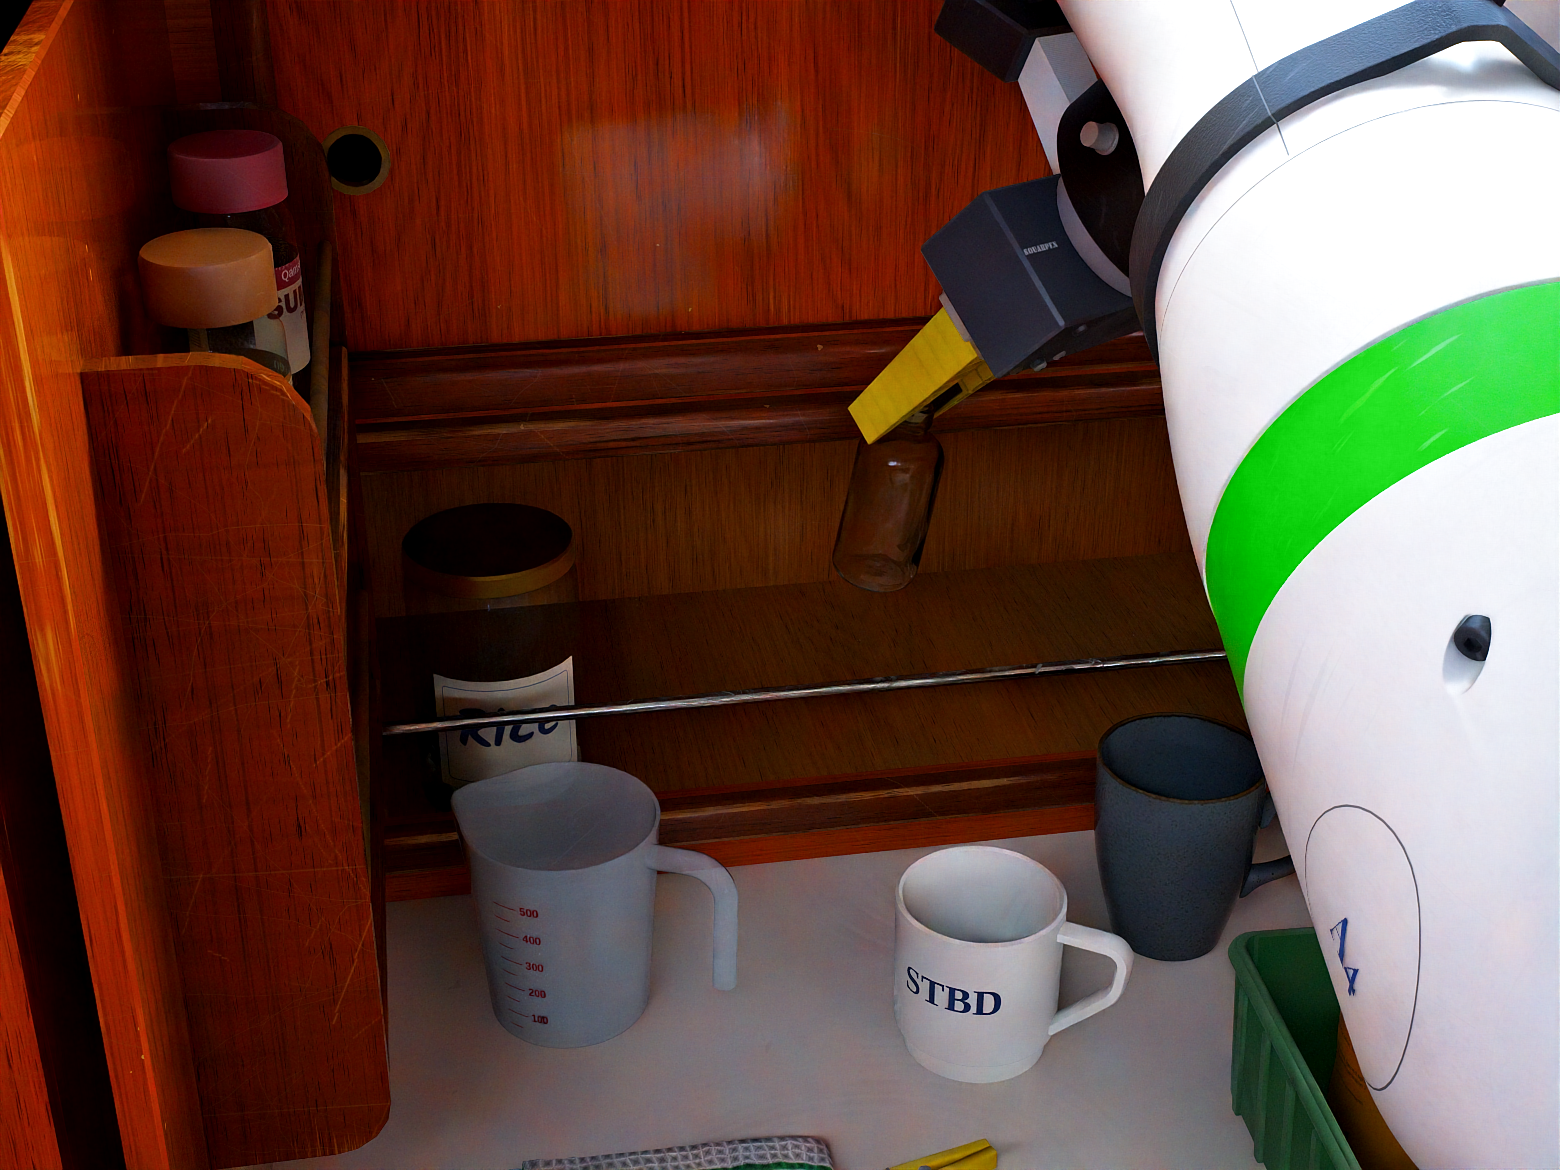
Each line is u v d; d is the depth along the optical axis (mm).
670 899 1097
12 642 621
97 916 583
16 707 619
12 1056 612
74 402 570
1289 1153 877
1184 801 989
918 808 1107
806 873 1117
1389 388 391
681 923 1078
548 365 962
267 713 642
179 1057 667
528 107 934
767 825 1095
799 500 1355
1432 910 338
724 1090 967
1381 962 349
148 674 629
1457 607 357
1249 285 435
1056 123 827
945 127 971
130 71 746
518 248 963
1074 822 1146
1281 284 426
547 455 979
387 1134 942
